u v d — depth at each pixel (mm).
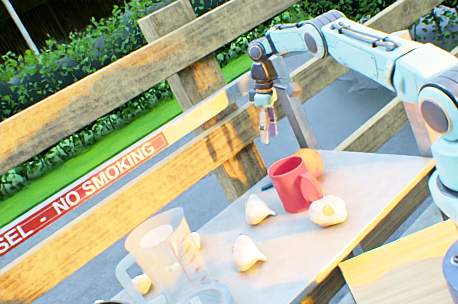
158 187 1137
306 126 1262
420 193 1695
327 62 1420
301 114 1250
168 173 1150
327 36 748
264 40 1006
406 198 1653
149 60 1110
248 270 894
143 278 970
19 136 964
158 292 963
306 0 4161
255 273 876
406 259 787
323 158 1180
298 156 1015
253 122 1281
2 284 960
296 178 970
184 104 1258
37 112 981
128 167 999
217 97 1111
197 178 1195
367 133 1529
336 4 4249
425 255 776
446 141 575
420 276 740
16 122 960
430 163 953
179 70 1154
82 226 1042
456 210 561
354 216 900
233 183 1302
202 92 1236
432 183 624
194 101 1224
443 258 689
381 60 637
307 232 921
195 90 1225
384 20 1550
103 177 971
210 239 1065
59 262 1019
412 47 609
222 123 1233
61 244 1020
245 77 1152
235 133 1251
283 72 1211
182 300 821
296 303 773
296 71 1377
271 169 1028
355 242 843
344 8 4269
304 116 1256
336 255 820
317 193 950
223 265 947
